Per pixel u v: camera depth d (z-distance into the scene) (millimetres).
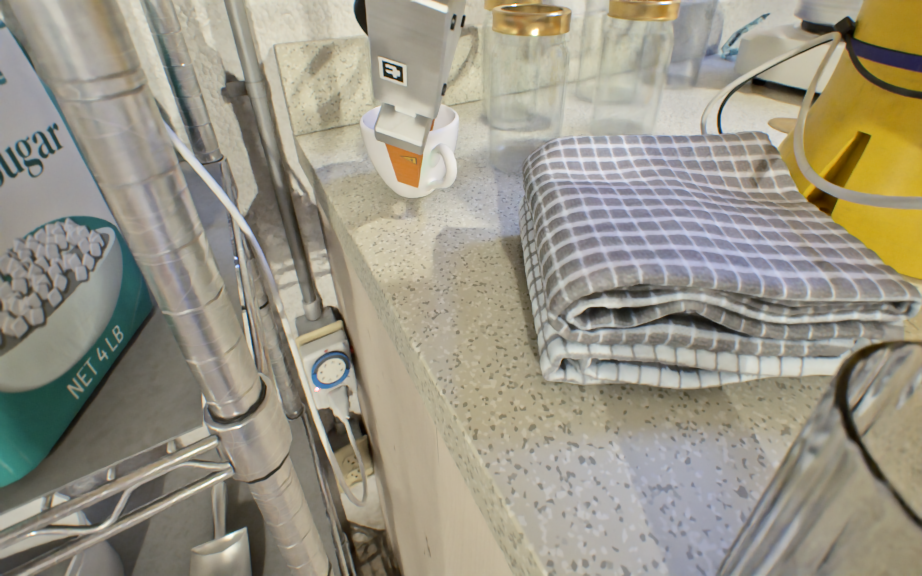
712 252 189
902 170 279
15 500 172
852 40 315
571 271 186
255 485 230
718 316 188
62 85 123
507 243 320
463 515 279
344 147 471
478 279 286
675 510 169
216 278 175
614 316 191
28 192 181
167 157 147
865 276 186
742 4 826
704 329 196
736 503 171
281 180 510
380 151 335
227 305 183
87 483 571
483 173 416
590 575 152
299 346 591
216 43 437
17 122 179
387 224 342
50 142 193
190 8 415
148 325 250
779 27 664
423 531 460
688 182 248
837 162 318
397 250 313
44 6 113
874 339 189
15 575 176
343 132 508
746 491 175
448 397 212
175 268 158
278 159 498
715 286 176
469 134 501
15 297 172
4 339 166
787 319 190
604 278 177
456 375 222
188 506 545
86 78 123
